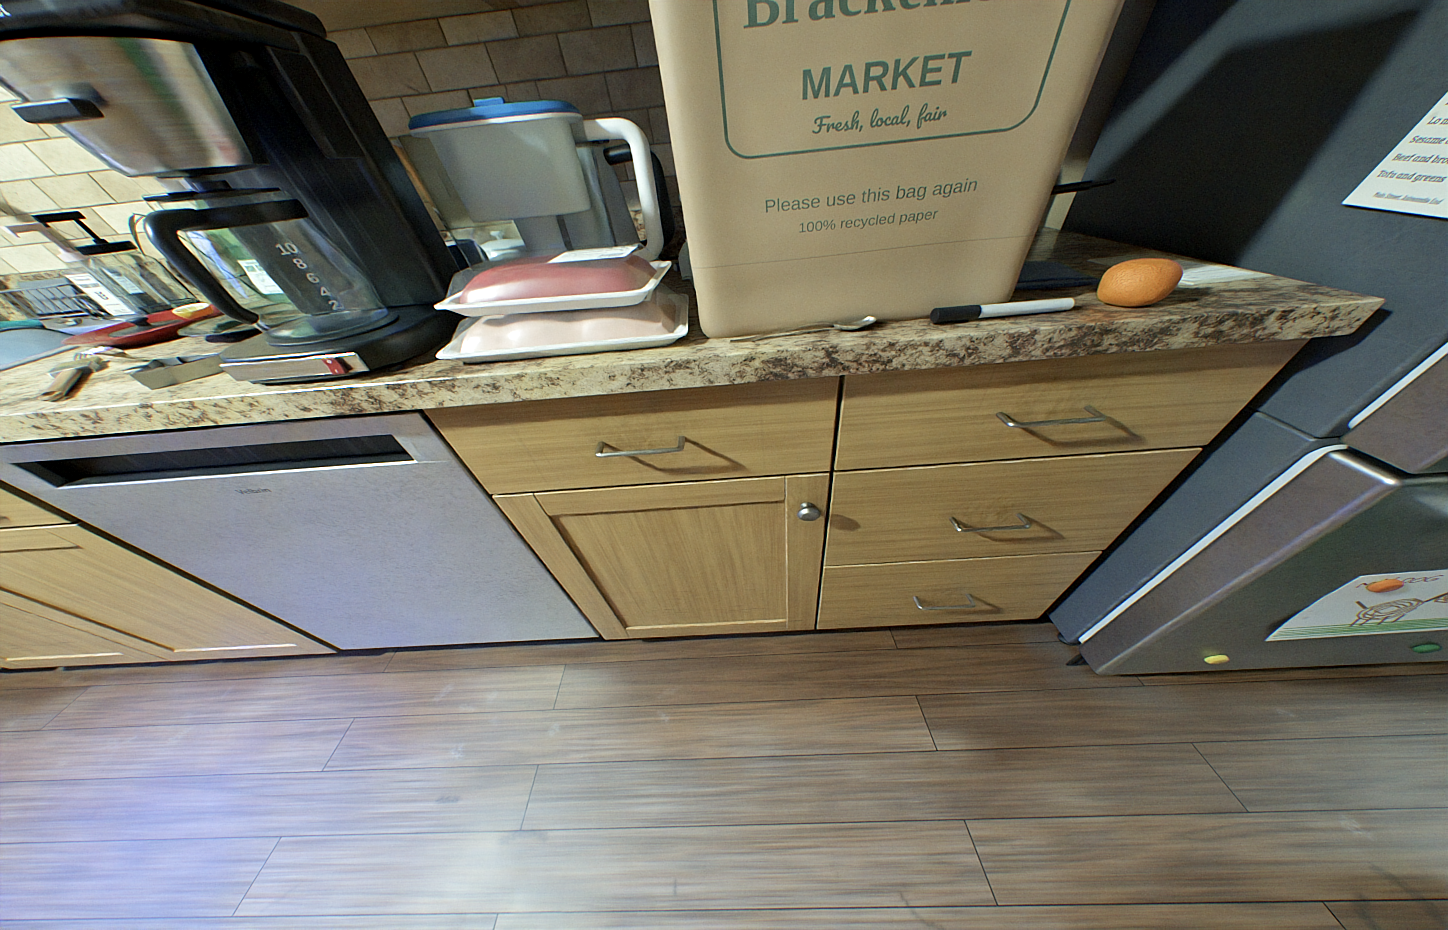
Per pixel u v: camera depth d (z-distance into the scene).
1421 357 0.429
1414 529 0.514
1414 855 0.711
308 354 0.462
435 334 0.542
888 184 0.388
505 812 0.870
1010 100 0.350
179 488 0.636
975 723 0.925
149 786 0.968
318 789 0.933
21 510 0.661
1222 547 0.626
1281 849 0.730
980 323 0.462
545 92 0.723
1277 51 0.503
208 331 0.692
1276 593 0.631
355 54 0.687
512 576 0.836
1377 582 0.605
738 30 0.314
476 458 0.593
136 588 0.853
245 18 0.357
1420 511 0.487
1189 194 0.614
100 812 0.934
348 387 0.478
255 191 0.408
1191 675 0.964
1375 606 0.662
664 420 0.548
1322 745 0.841
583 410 0.534
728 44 0.319
